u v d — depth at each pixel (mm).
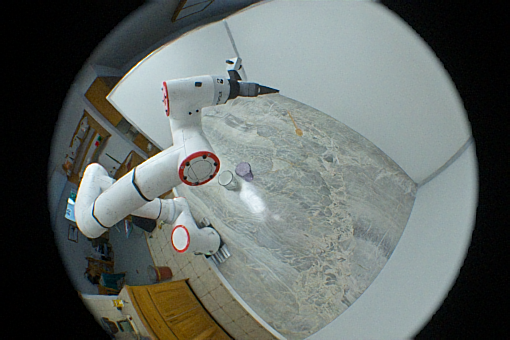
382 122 499
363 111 567
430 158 293
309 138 781
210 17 1422
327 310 377
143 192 171
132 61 1041
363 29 158
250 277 536
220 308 998
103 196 127
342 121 772
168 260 1357
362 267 426
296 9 241
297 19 311
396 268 288
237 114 1051
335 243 517
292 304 436
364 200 556
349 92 549
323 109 832
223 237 649
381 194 536
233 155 857
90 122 424
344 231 528
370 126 597
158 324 364
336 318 336
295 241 568
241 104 1114
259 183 731
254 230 632
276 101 1019
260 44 651
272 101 1031
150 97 683
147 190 175
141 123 766
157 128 924
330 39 334
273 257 559
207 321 778
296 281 486
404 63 143
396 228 437
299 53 552
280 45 572
